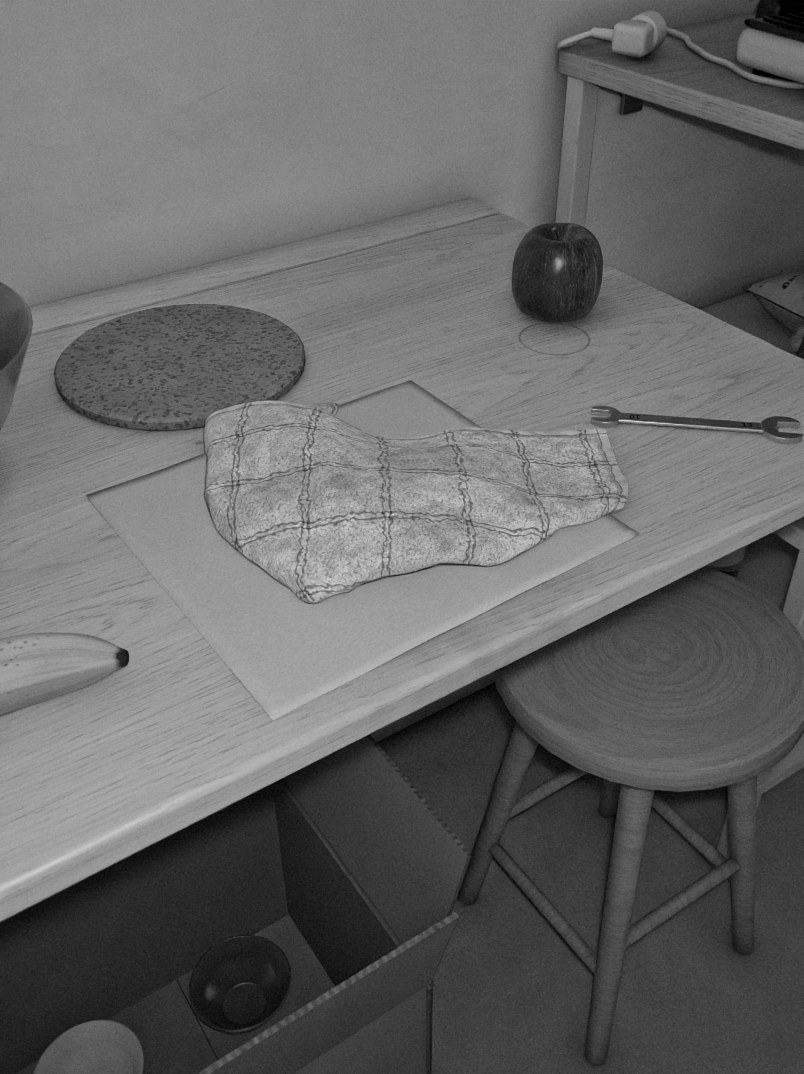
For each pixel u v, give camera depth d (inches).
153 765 19.86
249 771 19.88
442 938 32.28
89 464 28.00
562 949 48.84
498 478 25.82
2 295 27.10
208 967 46.23
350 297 36.18
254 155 37.53
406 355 32.82
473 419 29.76
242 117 36.58
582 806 55.27
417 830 35.56
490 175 43.90
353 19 37.09
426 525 23.58
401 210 42.26
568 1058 44.91
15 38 31.48
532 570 24.36
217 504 25.21
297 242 40.06
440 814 54.90
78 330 34.23
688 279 54.53
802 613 41.92
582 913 50.31
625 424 29.50
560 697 37.25
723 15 46.74
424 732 59.40
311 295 36.31
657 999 46.95
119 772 19.73
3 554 24.96
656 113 47.42
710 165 51.13
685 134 49.11
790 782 56.50
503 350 33.05
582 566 24.51
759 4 39.30
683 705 36.92
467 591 23.77
